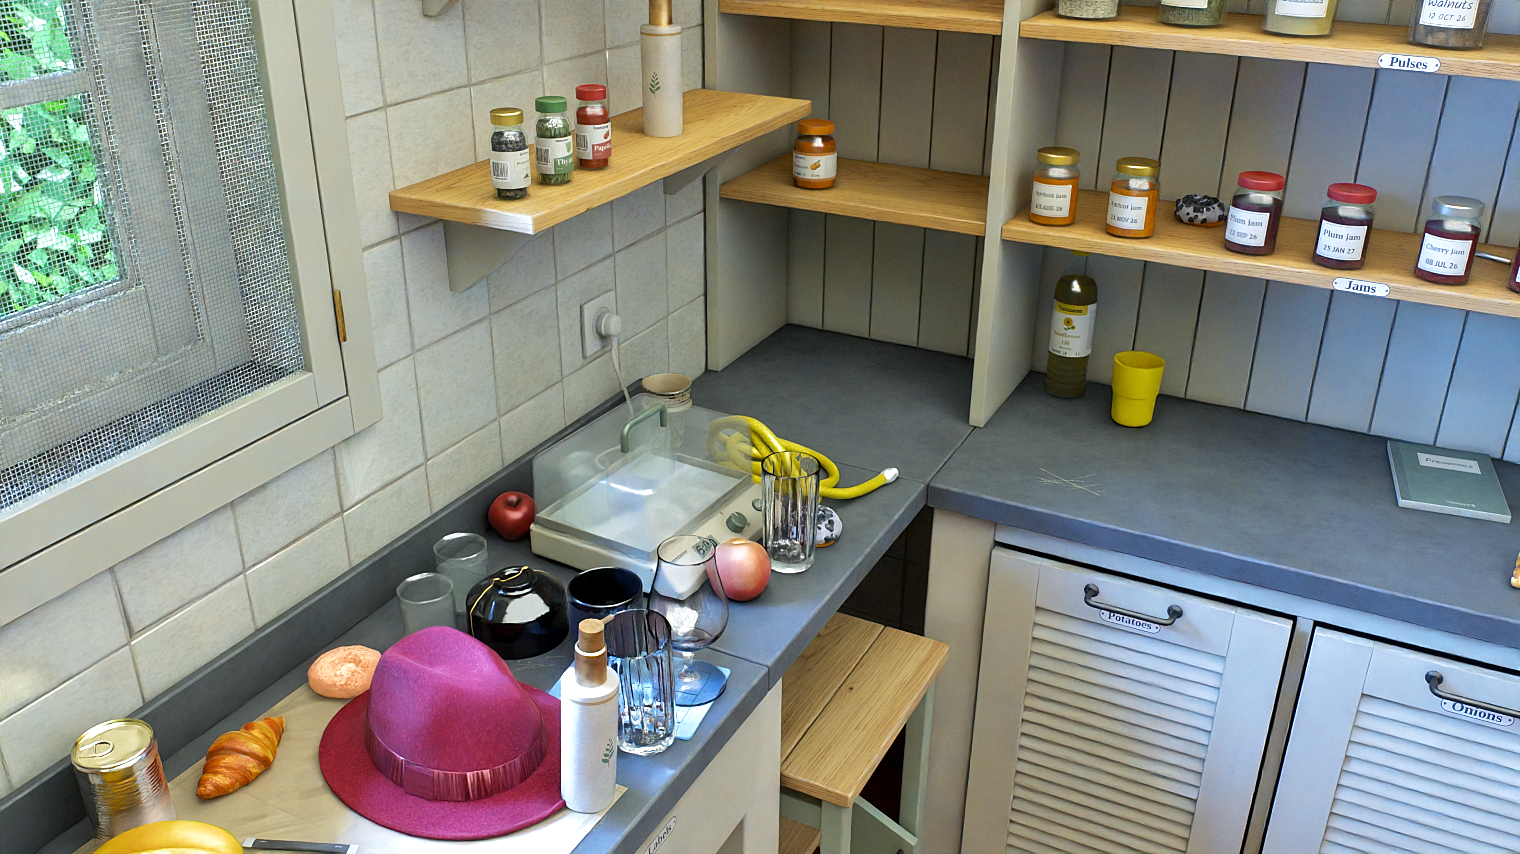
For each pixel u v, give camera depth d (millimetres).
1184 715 1890
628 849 1269
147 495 1269
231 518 1387
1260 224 1797
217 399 1330
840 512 1838
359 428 1514
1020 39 1840
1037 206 1940
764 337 2436
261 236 1454
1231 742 1863
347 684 1429
